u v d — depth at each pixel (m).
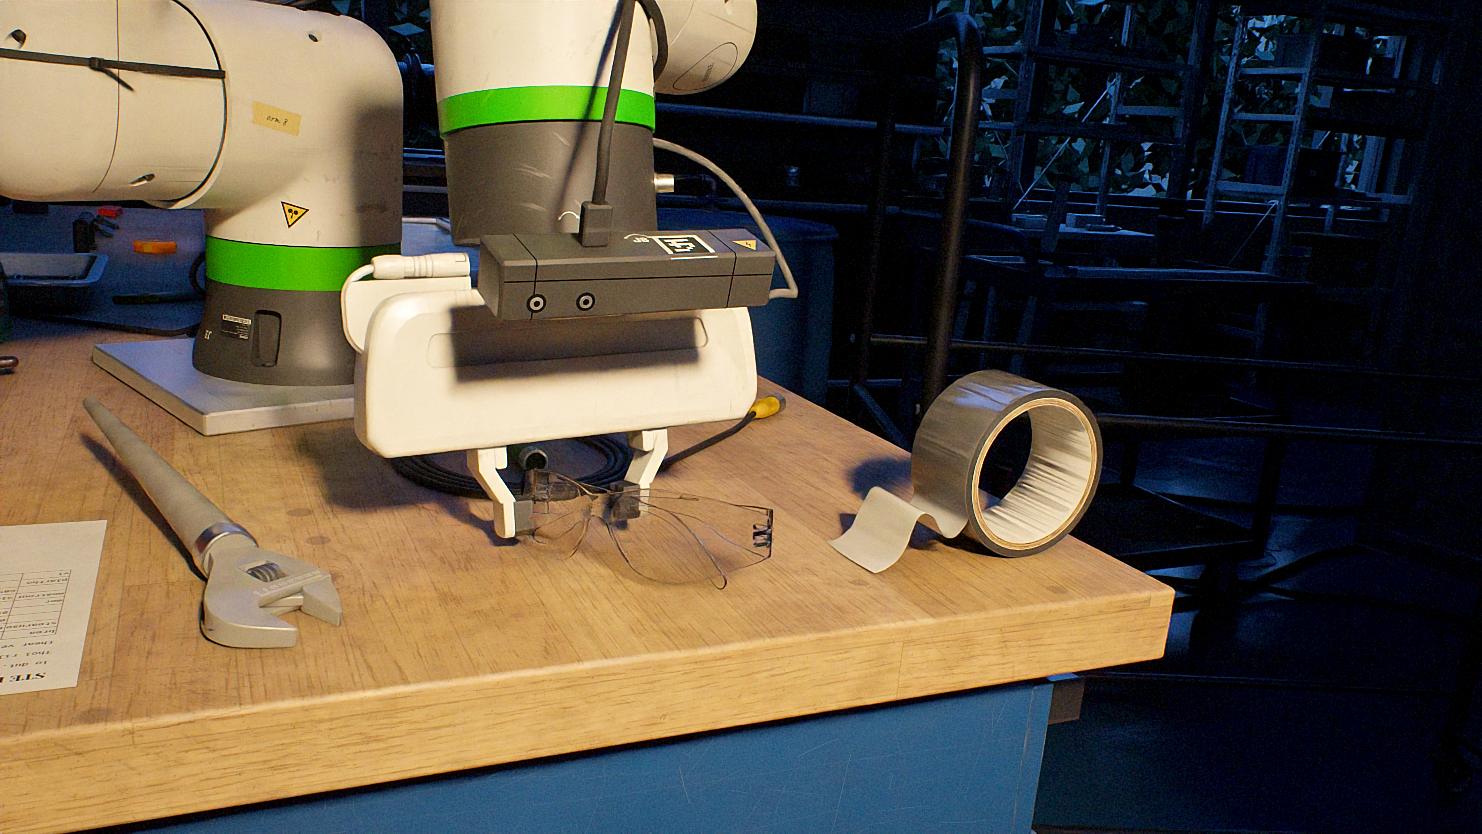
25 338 0.935
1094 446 0.623
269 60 0.719
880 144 1.802
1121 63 5.178
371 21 4.427
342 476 0.660
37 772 0.383
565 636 0.481
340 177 0.782
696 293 0.492
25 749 0.379
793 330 2.488
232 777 0.411
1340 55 5.796
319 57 0.755
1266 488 2.879
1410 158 6.906
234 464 0.666
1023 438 2.505
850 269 5.339
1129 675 2.067
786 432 0.836
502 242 0.461
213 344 0.801
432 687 0.434
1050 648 0.565
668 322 0.581
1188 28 9.722
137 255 1.422
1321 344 6.239
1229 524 2.983
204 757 0.405
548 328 0.551
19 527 0.548
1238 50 6.073
